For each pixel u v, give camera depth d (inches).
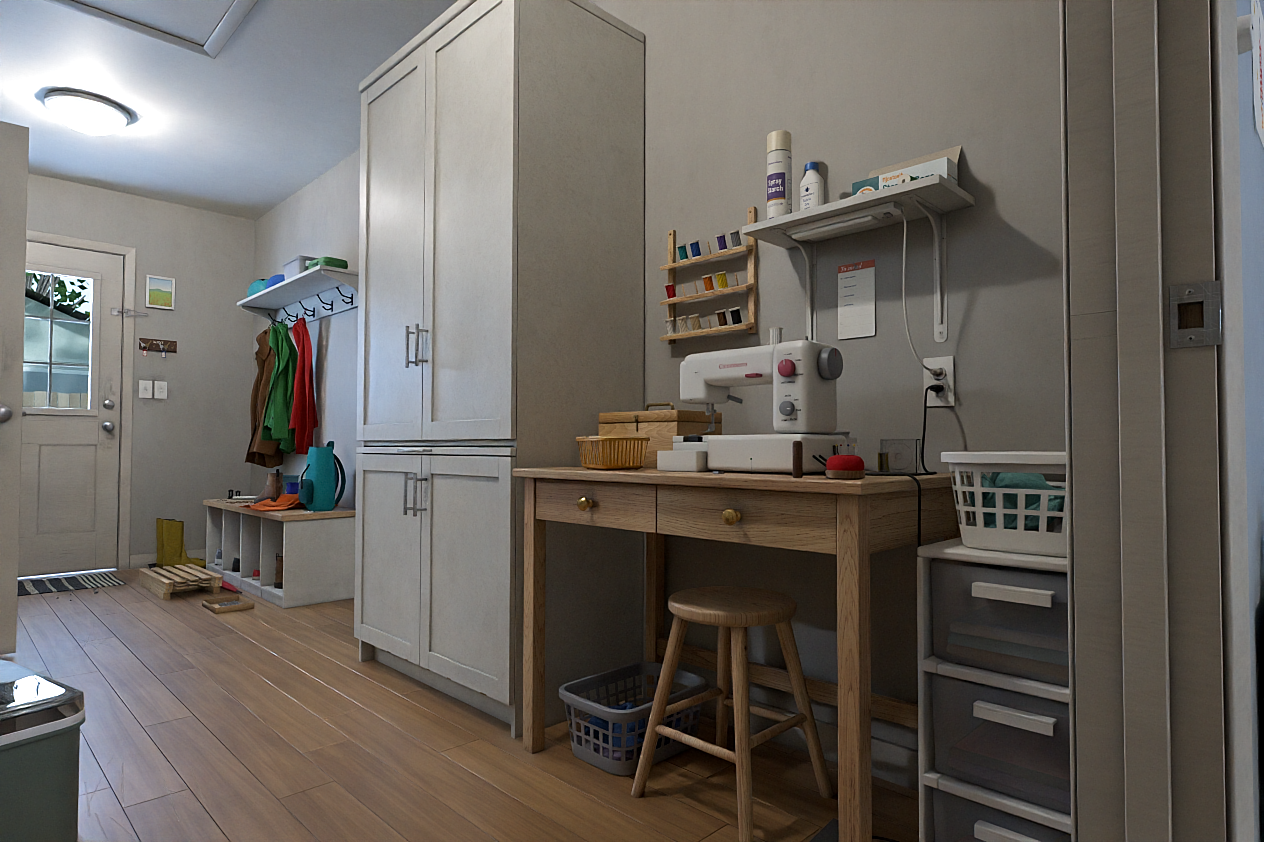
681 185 87.71
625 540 88.52
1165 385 26.27
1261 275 39.94
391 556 96.27
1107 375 27.57
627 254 89.65
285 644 112.53
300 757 71.70
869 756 48.21
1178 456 25.95
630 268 89.99
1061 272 58.02
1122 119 27.03
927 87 66.19
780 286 77.18
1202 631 25.36
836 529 49.08
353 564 147.03
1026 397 59.67
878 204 62.57
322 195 168.64
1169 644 26.03
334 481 146.87
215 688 92.05
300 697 88.82
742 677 58.37
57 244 172.11
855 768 47.50
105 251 178.58
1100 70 27.95
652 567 86.21
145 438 184.06
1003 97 61.45
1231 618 24.99
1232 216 25.88
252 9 105.26
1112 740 27.21
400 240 96.34
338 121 141.50
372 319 101.93
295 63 120.09
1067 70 28.77
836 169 72.69
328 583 143.37
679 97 88.25
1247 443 32.67
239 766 69.66
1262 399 38.93
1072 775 28.29
